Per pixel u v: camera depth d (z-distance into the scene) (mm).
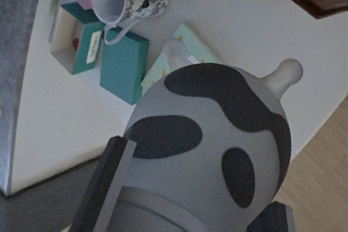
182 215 127
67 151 1314
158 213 126
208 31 539
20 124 998
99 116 1308
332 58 433
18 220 1347
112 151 122
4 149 1035
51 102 1040
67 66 710
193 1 538
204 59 546
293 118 496
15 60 819
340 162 1241
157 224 125
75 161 1416
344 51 420
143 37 623
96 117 1297
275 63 488
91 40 672
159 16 588
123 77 650
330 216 1328
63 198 1521
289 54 470
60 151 1276
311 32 441
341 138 1214
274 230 124
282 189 1438
